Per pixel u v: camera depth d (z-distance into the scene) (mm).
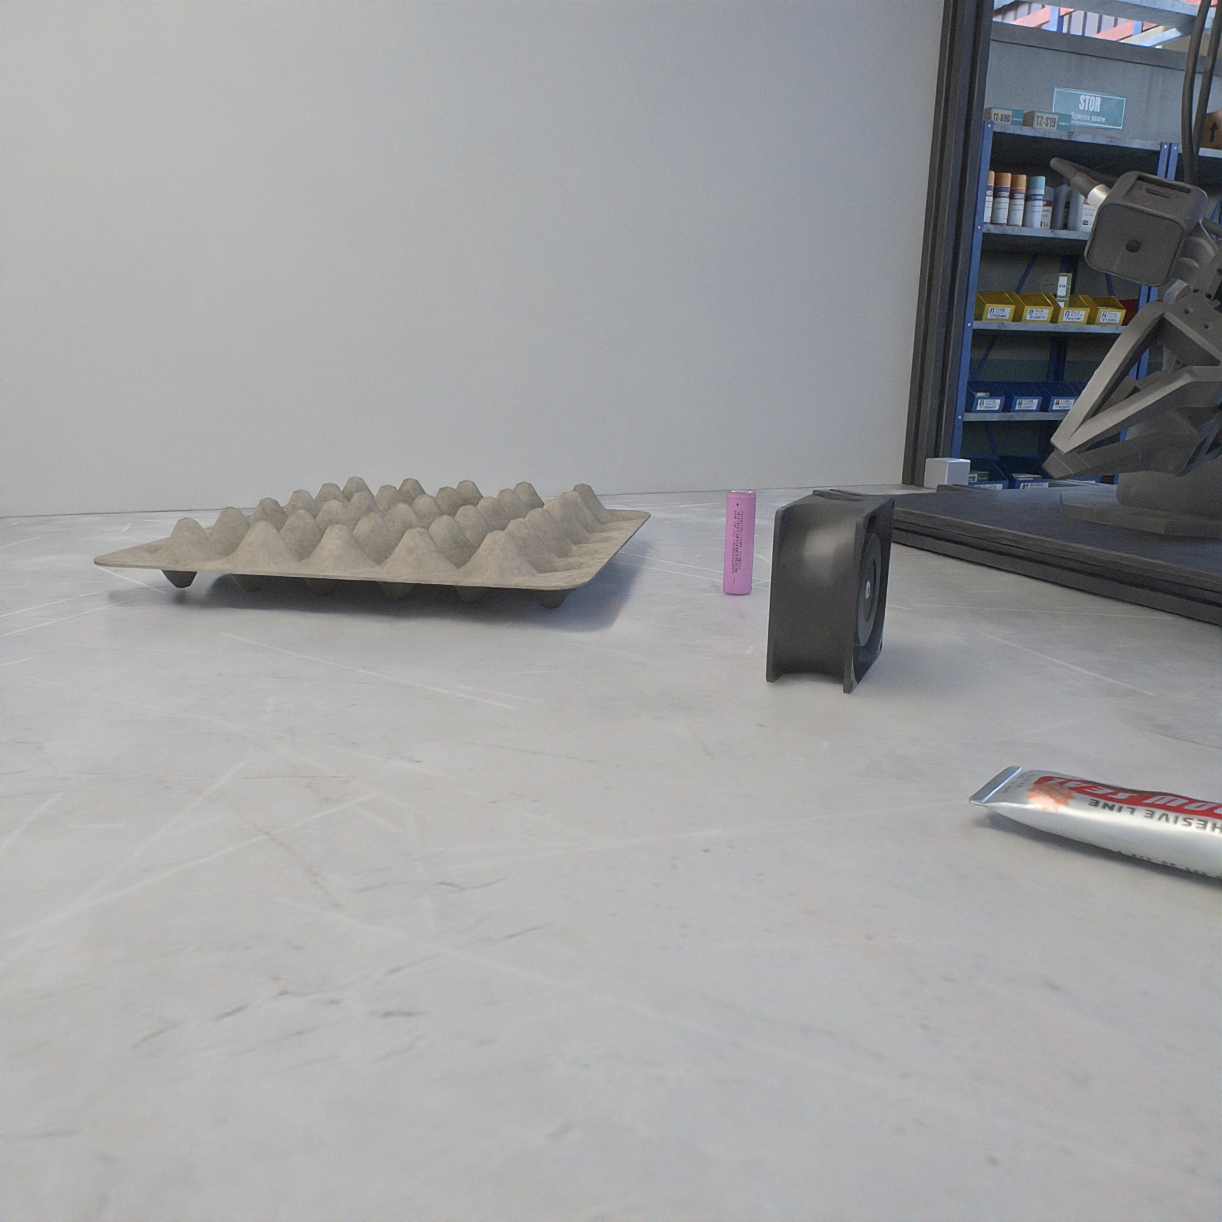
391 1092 192
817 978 230
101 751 360
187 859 282
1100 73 4297
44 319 873
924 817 314
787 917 256
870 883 273
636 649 499
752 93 1061
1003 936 248
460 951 239
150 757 355
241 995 221
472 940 244
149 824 303
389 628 533
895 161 1143
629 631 533
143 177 875
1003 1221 165
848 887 271
